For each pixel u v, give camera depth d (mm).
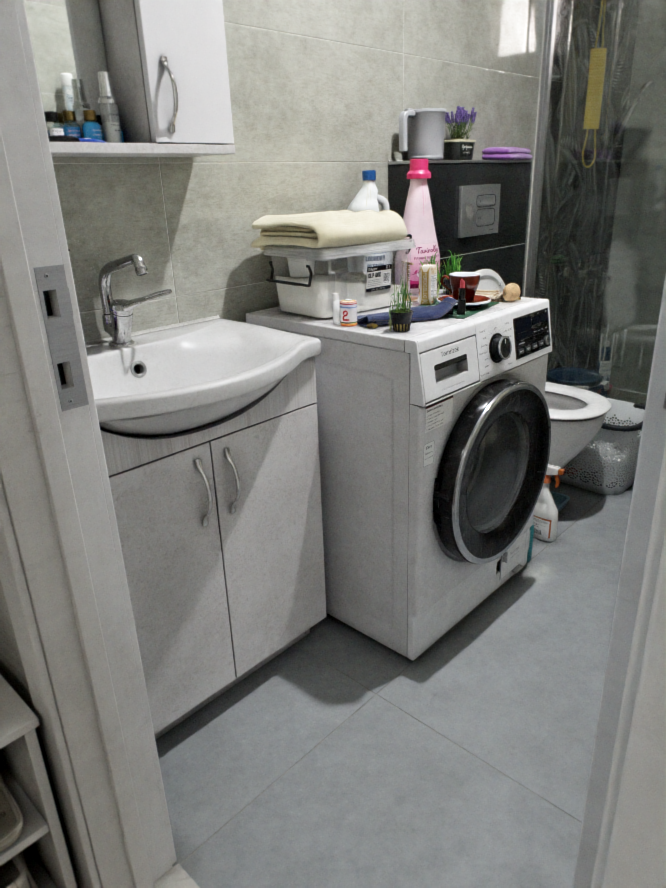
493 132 2436
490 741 1454
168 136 1329
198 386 1149
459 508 1528
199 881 1182
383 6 1884
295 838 1254
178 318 1623
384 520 1600
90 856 1062
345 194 1947
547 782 1351
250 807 1319
